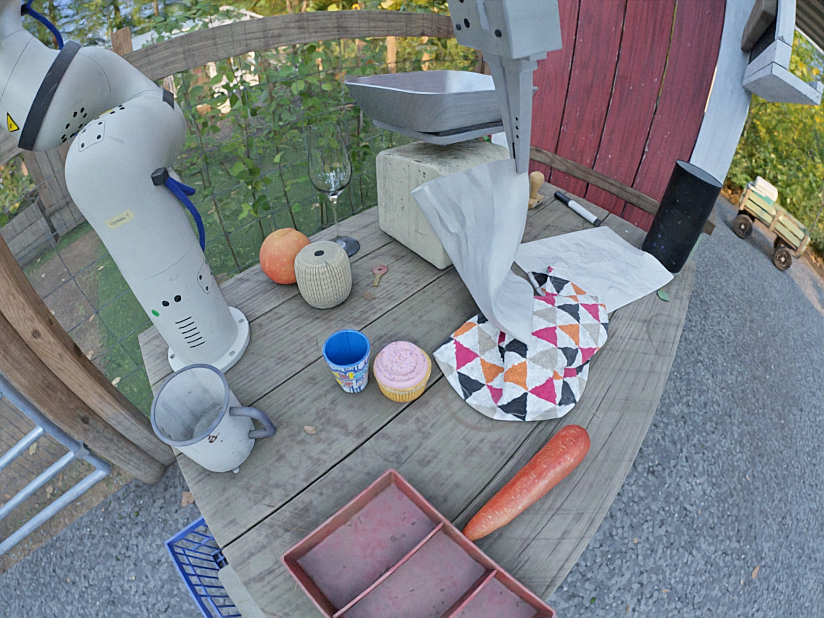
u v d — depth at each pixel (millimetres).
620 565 751
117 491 881
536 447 314
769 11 90
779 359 1246
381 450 317
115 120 176
